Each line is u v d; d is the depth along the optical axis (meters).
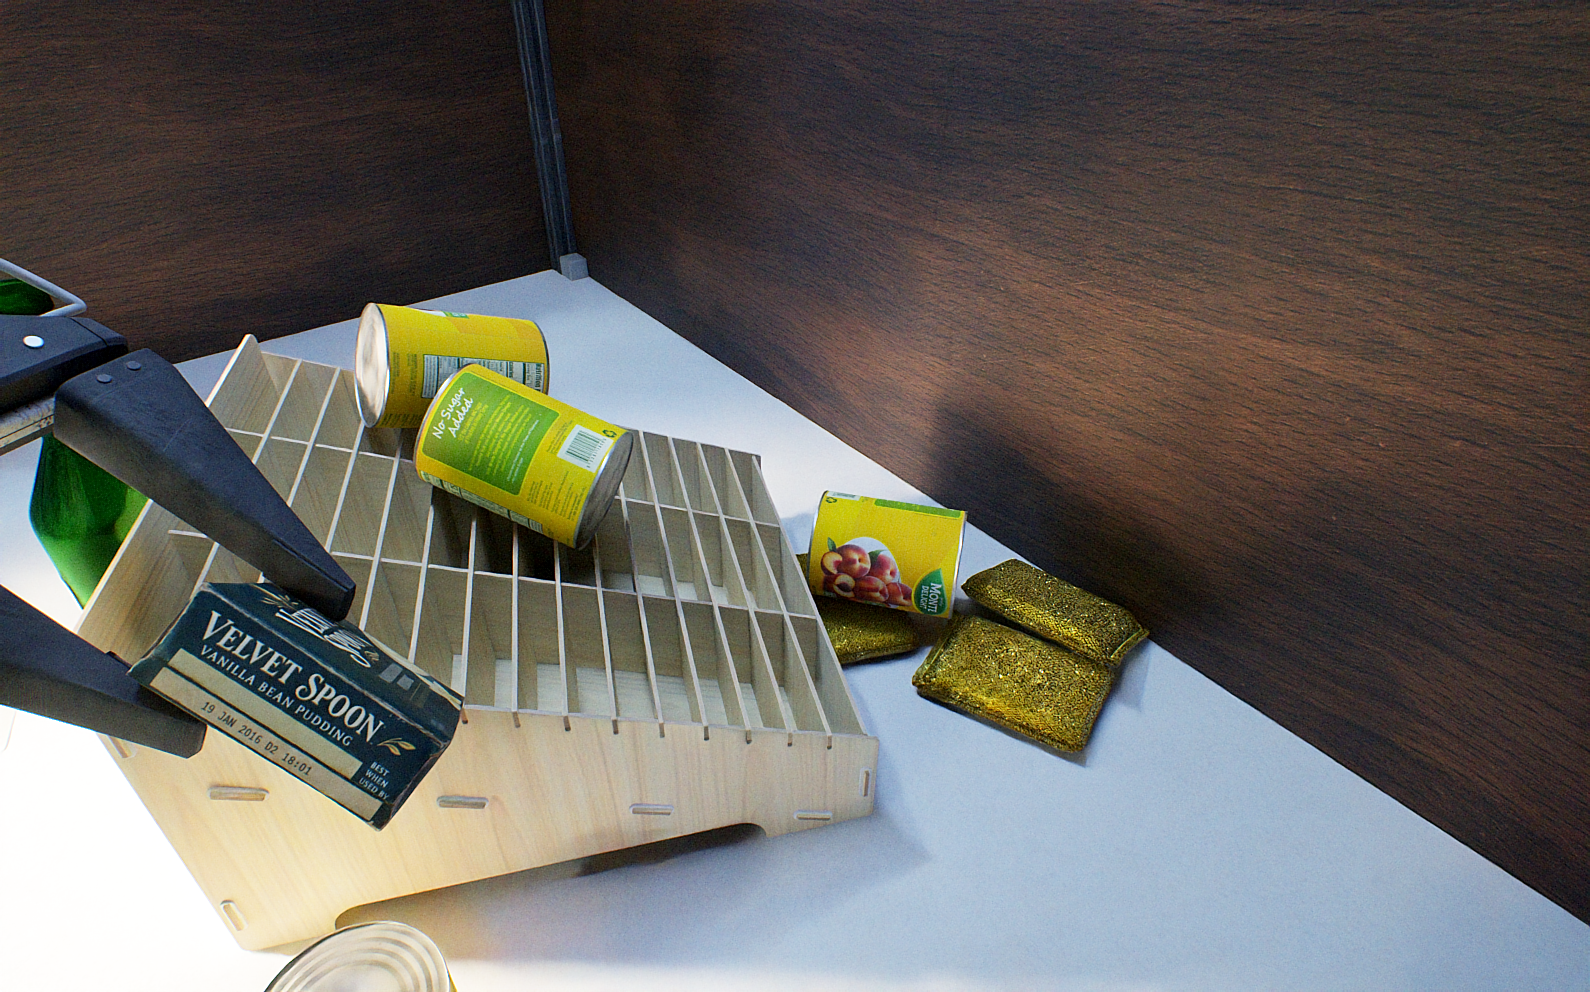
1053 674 0.581
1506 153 0.379
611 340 1.047
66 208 0.888
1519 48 0.364
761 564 0.602
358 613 0.472
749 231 0.862
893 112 0.656
